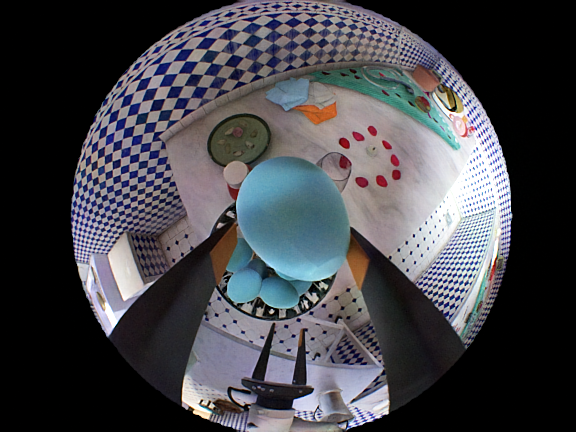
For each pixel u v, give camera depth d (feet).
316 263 0.247
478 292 1.676
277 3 0.420
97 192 1.203
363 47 1.611
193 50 0.819
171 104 1.357
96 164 0.871
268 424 0.271
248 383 0.582
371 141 1.930
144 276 2.749
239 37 0.963
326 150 1.874
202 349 1.526
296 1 0.395
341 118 1.956
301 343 0.890
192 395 2.943
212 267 0.226
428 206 1.855
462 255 3.121
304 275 0.261
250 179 0.298
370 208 1.804
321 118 1.871
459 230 4.250
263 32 1.010
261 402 0.485
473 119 1.829
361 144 1.913
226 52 1.118
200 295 0.182
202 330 1.575
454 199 4.776
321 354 3.867
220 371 1.479
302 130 1.898
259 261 1.222
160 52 0.461
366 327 3.833
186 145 1.817
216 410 2.579
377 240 1.759
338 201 0.278
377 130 1.965
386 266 0.197
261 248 0.275
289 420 0.348
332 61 1.912
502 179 1.253
